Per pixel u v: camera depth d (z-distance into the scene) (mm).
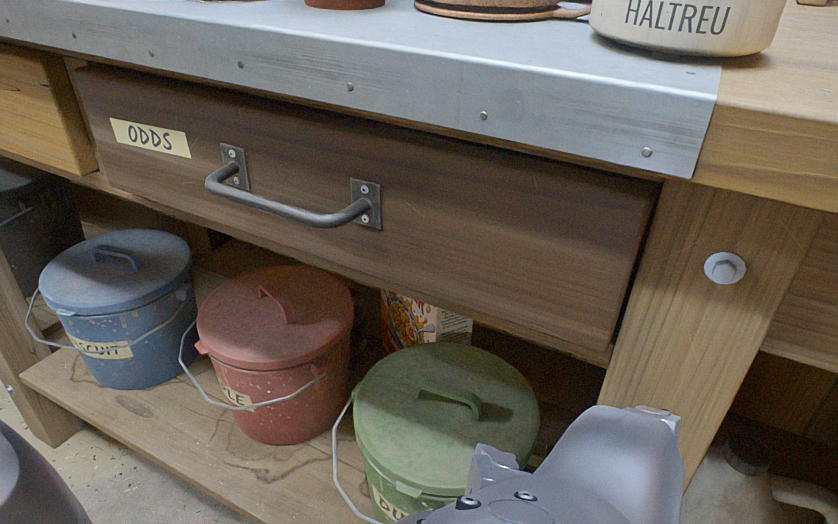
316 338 747
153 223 1374
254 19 302
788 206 240
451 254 333
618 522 120
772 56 272
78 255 896
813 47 295
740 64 255
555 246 296
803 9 417
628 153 231
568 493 123
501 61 239
